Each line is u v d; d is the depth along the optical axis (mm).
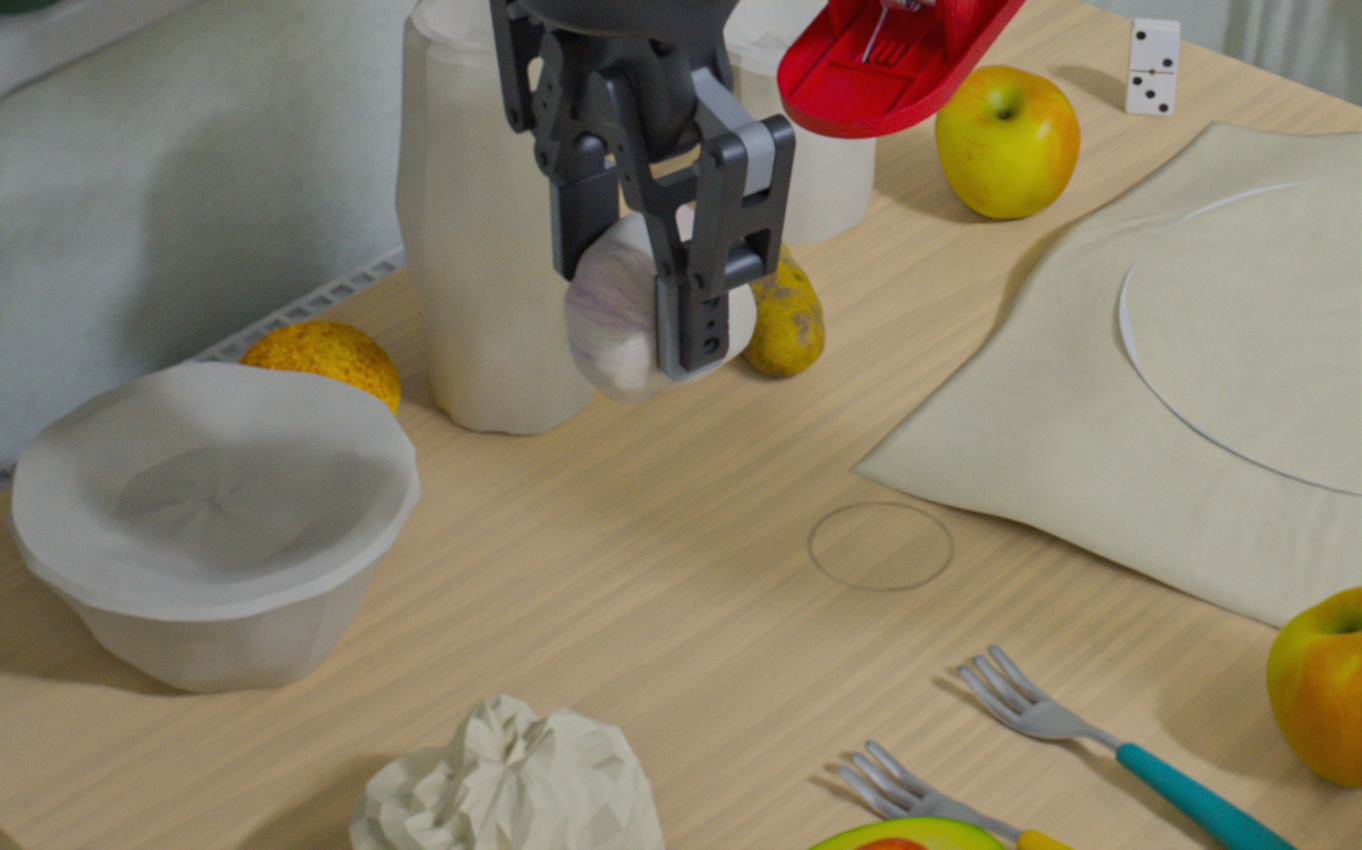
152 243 1272
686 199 822
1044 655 1068
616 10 778
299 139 1334
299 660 1005
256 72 1296
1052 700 1041
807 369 1232
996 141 1309
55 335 1237
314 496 1033
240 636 970
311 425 1060
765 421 1195
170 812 956
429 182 1117
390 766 914
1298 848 976
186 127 1268
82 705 1003
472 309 1137
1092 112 1447
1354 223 1321
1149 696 1048
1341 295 1271
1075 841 976
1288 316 1252
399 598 1075
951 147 1320
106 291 1256
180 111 1262
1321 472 1144
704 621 1075
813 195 1308
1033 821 985
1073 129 1325
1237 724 1036
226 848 943
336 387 1076
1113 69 1489
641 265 855
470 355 1152
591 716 1022
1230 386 1197
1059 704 1039
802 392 1216
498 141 1102
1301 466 1147
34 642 1032
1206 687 1054
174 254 1286
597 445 1173
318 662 1027
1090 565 1118
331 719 1009
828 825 978
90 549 977
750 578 1101
